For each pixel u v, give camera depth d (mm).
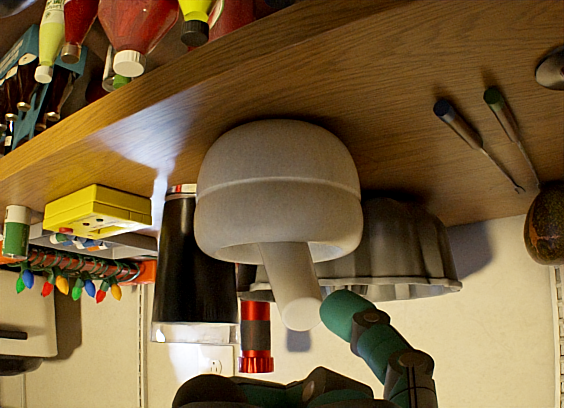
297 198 293
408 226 456
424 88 287
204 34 530
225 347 853
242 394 114
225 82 281
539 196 467
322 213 297
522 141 363
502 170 419
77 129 357
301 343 774
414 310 678
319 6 241
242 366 643
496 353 594
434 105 300
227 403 102
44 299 1005
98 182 452
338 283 428
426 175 447
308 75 275
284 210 291
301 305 261
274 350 800
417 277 432
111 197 464
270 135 308
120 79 796
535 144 368
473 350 614
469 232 655
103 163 404
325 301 216
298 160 301
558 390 521
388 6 216
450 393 617
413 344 667
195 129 344
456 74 269
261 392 125
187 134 352
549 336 556
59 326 1199
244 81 281
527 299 586
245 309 664
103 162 401
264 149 303
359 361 709
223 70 271
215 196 309
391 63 261
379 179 458
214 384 110
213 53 280
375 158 405
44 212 557
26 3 153
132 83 324
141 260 898
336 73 273
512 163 413
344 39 239
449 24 222
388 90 291
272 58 257
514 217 621
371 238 448
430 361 168
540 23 213
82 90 1206
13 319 923
